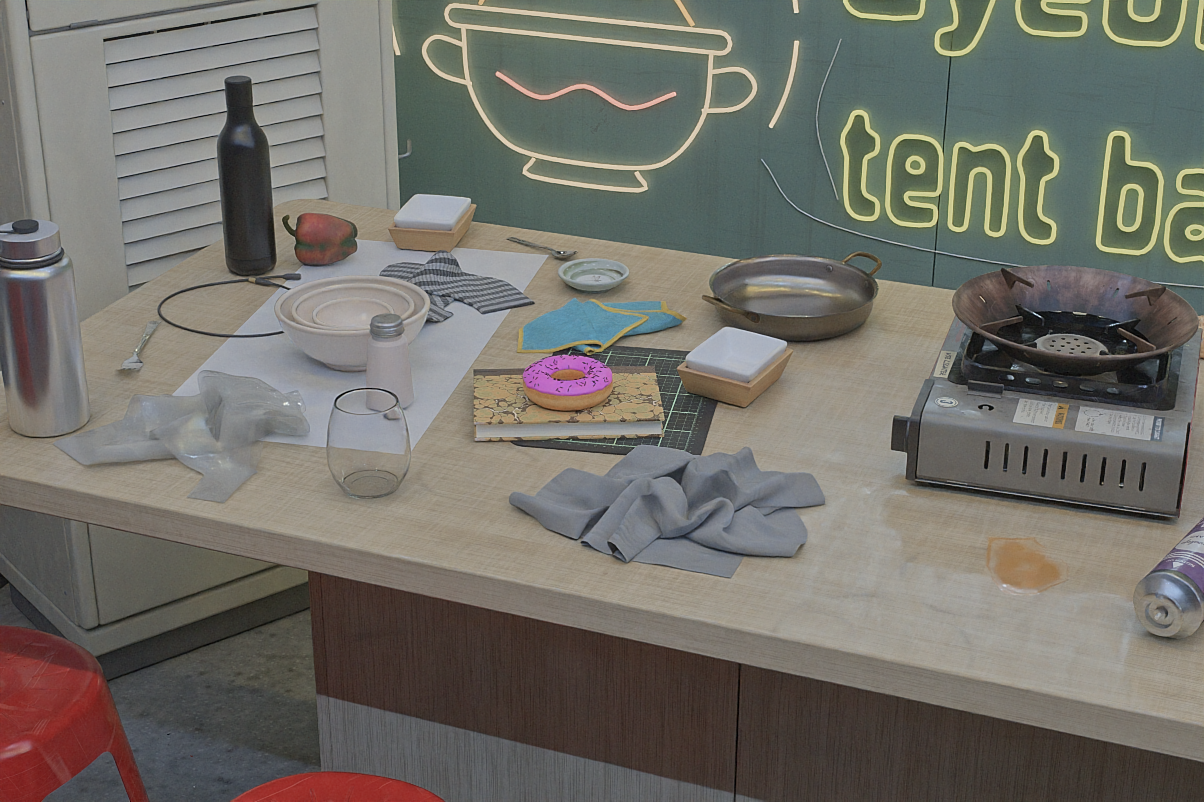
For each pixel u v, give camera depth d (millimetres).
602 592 1934
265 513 2080
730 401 2323
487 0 3507
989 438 2078
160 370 2414
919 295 2649
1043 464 2154
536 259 2765
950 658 1828
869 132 3326
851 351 2477
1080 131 3202
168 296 2624
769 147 3416
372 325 2275
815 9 3288
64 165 2779
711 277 2581
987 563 1989
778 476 2084
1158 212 3195
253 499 2108
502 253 2786
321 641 2492
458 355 2459
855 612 1902
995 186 3291
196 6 2828
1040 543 2028
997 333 2325
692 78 3419
